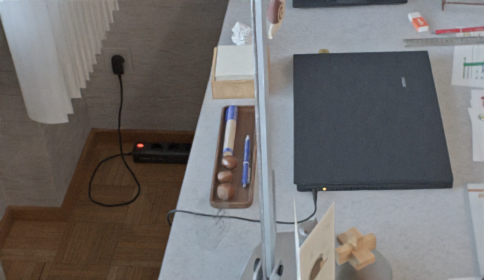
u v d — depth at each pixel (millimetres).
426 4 2045
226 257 1488
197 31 2690
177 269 1474
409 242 1491
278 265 1348
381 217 1538
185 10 2652
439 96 1784
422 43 1921
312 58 1865
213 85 1797
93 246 2603
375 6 2050
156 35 2715
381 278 1413
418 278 1430
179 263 1484
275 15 1171
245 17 2045
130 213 2699
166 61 2767
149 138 2936
